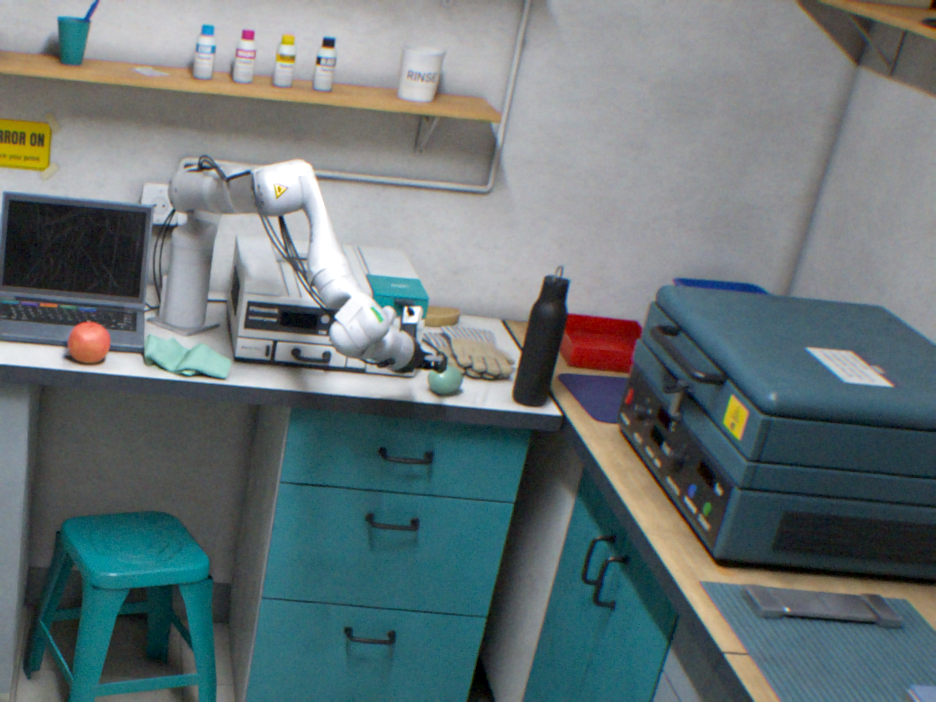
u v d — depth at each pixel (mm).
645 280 3408
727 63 3176
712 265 3389
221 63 3193
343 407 2924
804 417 2255
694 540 2462
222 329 3197
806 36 3146
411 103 3062
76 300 3197
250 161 3293
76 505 3706
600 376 3142
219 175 2810
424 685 3280
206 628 3270
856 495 2308
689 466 2494
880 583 2383
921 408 2251
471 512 3076
